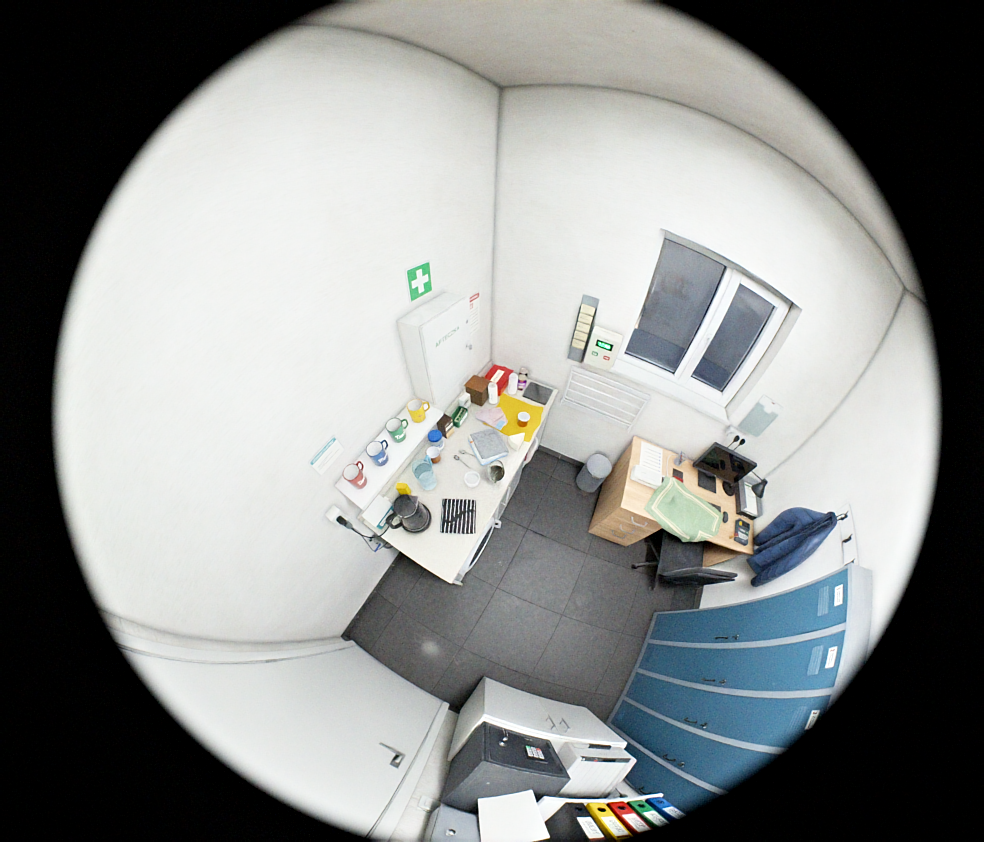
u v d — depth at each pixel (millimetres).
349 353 815
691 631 920
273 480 640
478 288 1453
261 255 367
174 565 215
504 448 1517
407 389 1237
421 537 1189
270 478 626
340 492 1003
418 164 614
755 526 1223
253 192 239
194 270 211
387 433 1155
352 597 1300
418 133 507
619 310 1308
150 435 194
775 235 481
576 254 1199
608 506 1796
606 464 2107
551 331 1646
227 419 437
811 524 585
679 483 1560
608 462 2131
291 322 550
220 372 384
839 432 570
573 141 717
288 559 742
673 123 399
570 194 958
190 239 160
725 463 1362
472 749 383
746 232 590
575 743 438
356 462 1036
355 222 571
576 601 1637
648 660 1069
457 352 1260
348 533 1130
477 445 1521
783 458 1133
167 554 200
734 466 1325
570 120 623
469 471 1420
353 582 1277
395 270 835
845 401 533
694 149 452
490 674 1221
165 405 235
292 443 694
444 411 1698
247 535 538
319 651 837
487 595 1684
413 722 631
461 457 1533
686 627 992
